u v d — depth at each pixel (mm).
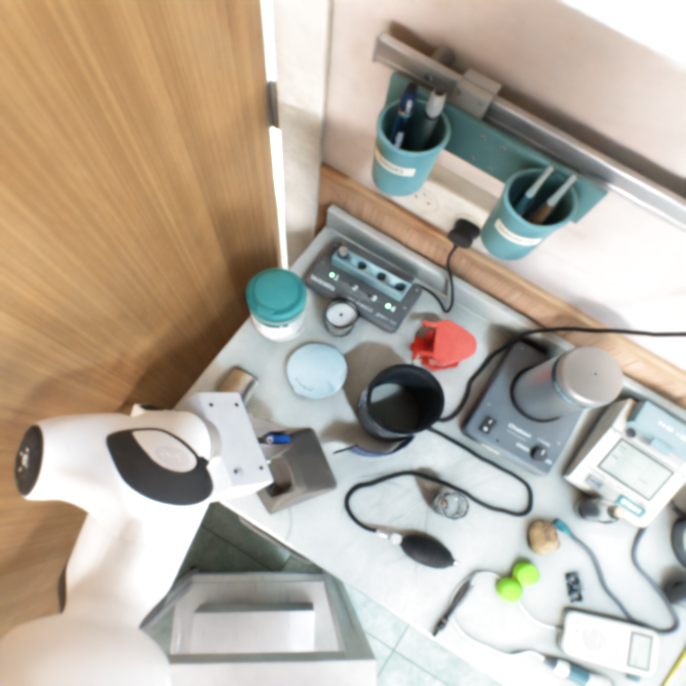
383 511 847
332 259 903
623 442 844
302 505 840
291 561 1616
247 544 1619
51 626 284
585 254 694
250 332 907
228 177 776
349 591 1606
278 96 736
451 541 843
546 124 515
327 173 846
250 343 902
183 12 495
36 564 921
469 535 847
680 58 206
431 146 572
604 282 722
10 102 381
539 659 807
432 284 939
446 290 929
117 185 547
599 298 759
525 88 528
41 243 491
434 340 859
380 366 909
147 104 521
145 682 276
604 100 493
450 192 686
